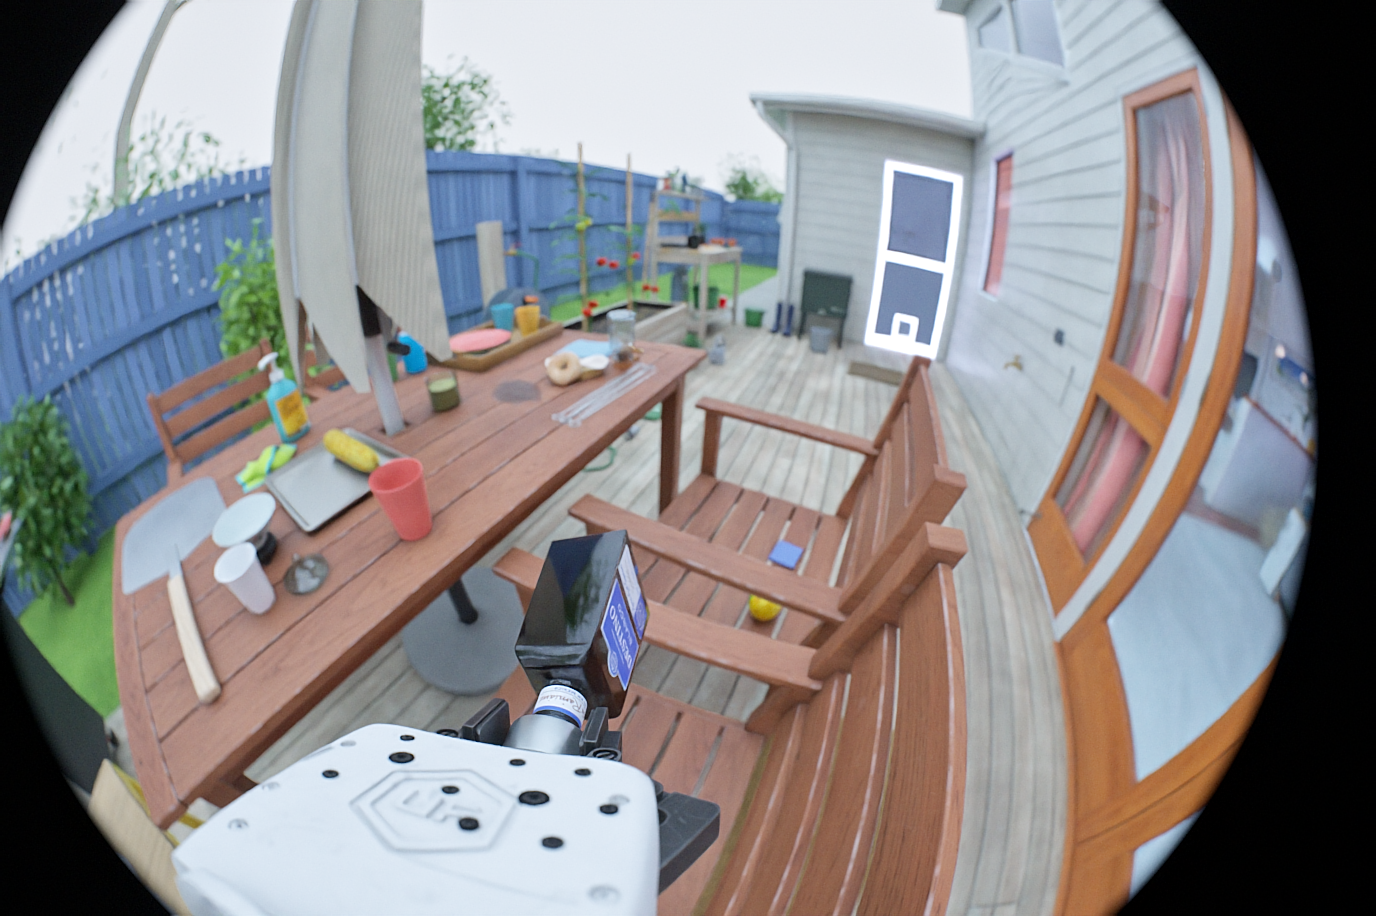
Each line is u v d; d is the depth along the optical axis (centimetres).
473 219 361.9
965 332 295.1
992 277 242.4
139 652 20.2
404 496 45.5
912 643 25.7
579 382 97.9
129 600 25.4
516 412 83.6
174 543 38.4
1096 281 94.3
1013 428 178.8
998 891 25.6
